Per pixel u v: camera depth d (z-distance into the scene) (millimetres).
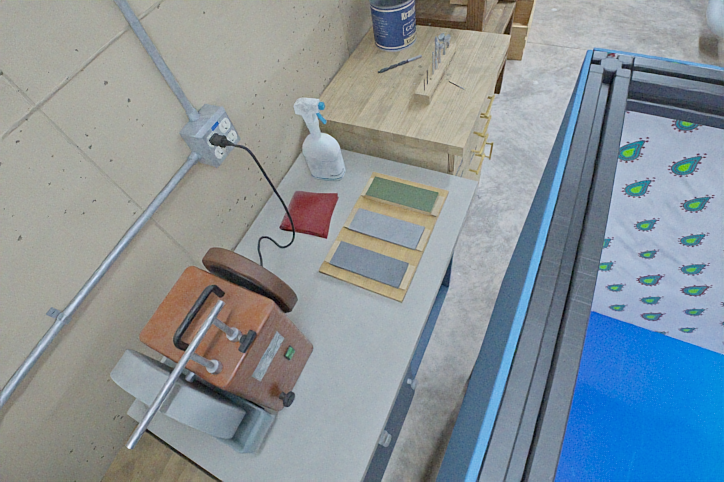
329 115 1237
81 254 712
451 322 1762
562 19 2870
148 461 895
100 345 806
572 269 282
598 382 746
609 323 802
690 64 364
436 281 964
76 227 689
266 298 689
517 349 250
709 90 342
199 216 970
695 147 429
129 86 703
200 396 588
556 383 235
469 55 1291
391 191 1106
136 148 755
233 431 652
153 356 960
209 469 812
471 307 1784
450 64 1277
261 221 1161
